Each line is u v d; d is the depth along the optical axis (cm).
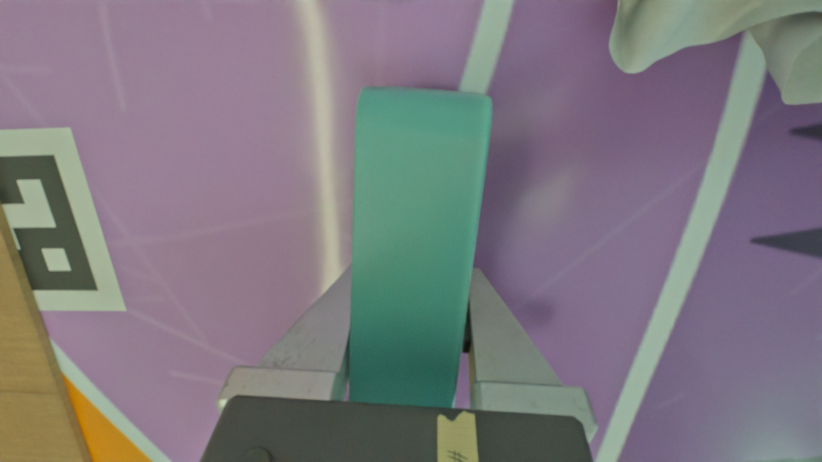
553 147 15.2
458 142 9.2
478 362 11.1
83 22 15.0
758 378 17.7
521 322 17.7
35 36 15.3
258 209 16.9
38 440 21.6
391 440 7.6
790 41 12.0
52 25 15.1
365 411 8.0
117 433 21.6
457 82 14.7
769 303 16.6
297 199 16.6
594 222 16.0
